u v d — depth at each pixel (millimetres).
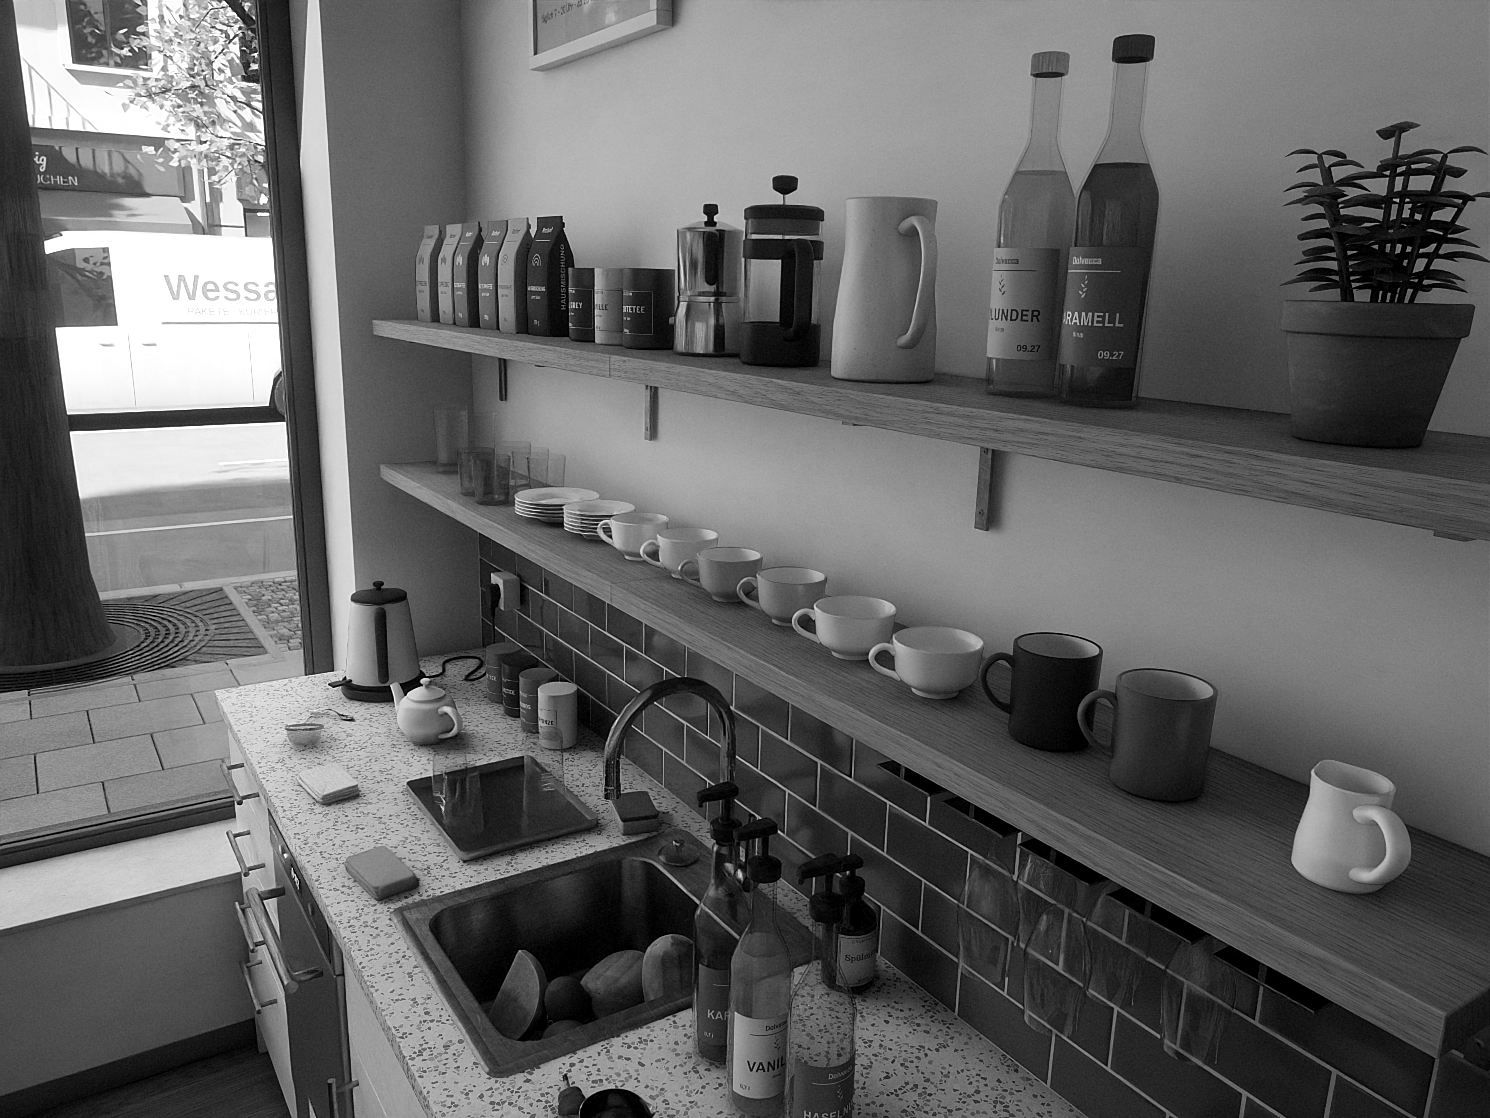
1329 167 796
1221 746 1059
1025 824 951
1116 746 965
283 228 2603
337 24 2329
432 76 2454
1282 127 942
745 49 1576
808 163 1485
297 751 2153
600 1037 1357
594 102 1975
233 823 2801
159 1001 2563
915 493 1381
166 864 2601
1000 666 1274
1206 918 809
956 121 1254
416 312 2545
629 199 1907
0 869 2563
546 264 1881
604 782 1527
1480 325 833
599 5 1874
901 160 1335
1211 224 1007
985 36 1204
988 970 1354
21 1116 2450
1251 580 1013
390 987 1448
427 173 2492
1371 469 674
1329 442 770
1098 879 912
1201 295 1023
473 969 1668
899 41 1315
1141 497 1103
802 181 1501
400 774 2065
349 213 2421
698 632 1386
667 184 1796
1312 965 743
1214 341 1017
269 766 2085
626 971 1647
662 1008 1413
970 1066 1327
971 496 1300
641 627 2032
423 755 2148
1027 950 1296
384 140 2428
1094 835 888
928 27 1274
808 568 1447
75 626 5360
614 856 1785
